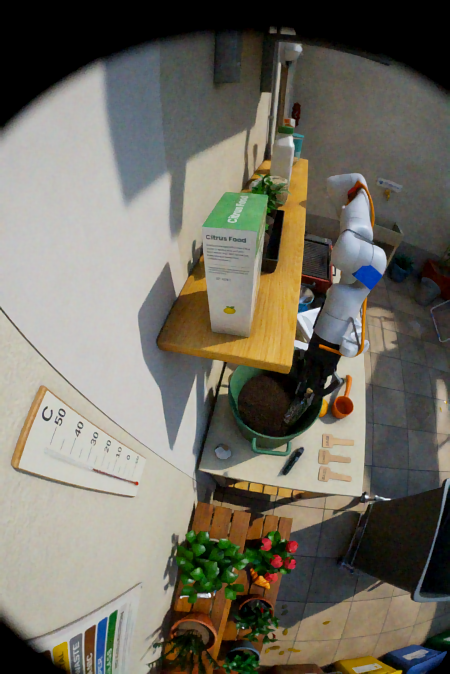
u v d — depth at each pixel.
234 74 0.195
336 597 1.146
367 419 1.774
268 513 1.444
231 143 0.406
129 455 0.296
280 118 1.378
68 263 0.147
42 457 0.142
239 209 0.228
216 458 0.783
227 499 1.480
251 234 0.209
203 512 0.817
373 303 2.390
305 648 0.941
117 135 0.130
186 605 0.632
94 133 0.106
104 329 0.218
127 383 0.284
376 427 1.743
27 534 0.120
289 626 1.047
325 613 1.088
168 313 0.366
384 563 0.833
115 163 0.148
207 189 0.375
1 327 0.101
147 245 0.254
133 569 0.337
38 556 0.126
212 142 0.317
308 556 1.304
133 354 0.286
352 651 0.883
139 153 0.170
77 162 0.109
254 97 0.420
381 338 2.164
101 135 0.113
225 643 0.715
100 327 0.211
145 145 0.172
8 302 0.102
